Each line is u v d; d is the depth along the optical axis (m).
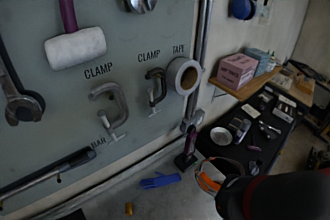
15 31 0.158
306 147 1.723
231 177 0.281
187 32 0.405
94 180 0.572
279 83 1.351
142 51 0.354
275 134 0.885
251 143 0.838
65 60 0.196
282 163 1.571
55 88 0.265
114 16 0.262
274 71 0.823
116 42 0.299
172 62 0.426
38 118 0.236
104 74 0.325
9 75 0.185
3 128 0.214
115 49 0.308
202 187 0.414
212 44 0.561
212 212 0.551
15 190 0.268
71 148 0.372
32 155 0.294
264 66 0.724
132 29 0.304
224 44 0.613
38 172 0.329
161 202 0.594
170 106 0.559
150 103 0.424
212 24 0.494
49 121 0.290
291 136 1.915
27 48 0.188
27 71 0.208
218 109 0.990
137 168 0.686
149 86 0.437
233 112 1.049
